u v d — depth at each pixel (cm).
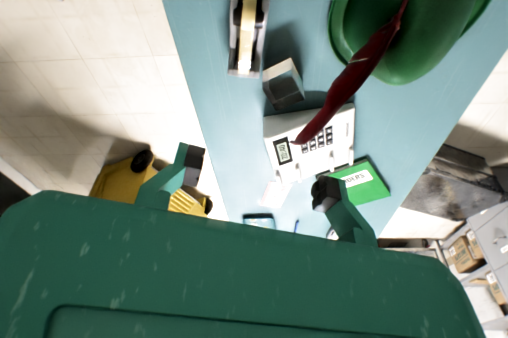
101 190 210.7
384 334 11.1
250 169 80.4
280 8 45.6
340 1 44.2
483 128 184.6
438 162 179.1
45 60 155.3
